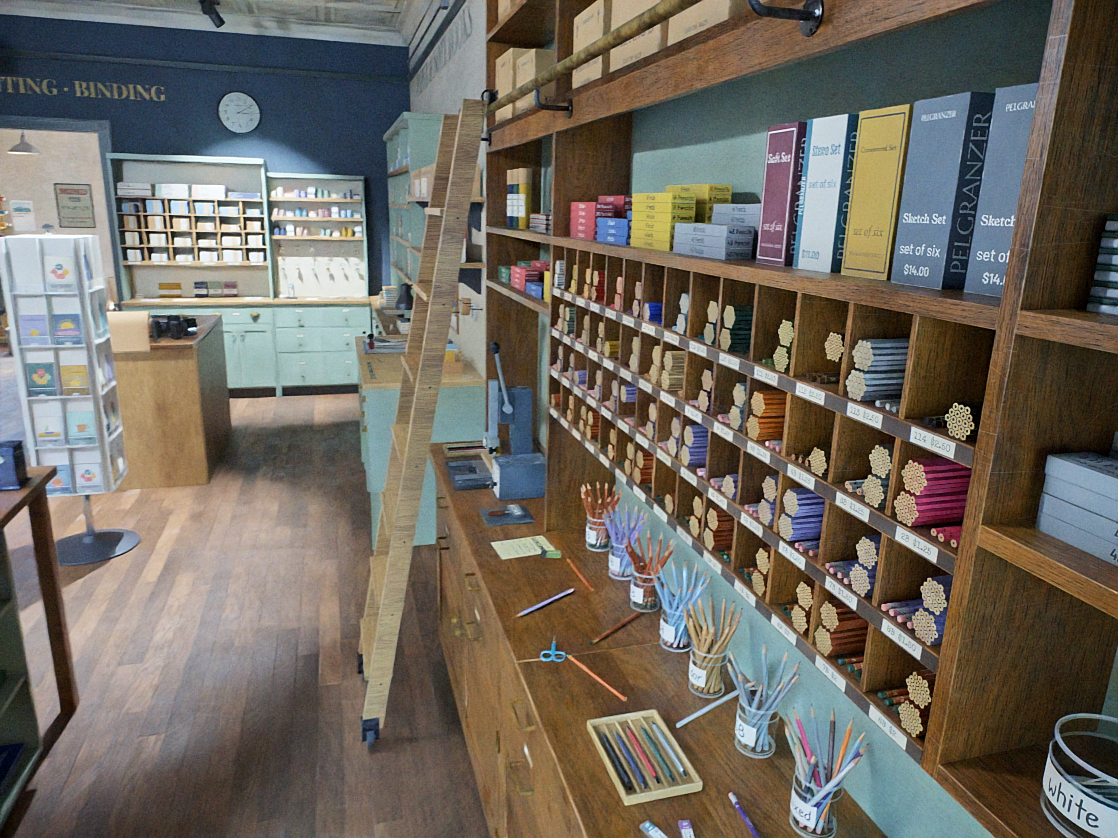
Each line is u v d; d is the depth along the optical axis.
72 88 6.437
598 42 1.293
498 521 2.201
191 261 6.763
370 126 7.145
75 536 4.092
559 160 1.905
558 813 1.389
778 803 1.188
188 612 3.416
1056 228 0.621
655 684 1.478
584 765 1.258
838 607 0.903
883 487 0.809
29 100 6.376
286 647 3.168
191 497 4.727
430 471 4.058
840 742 1.227
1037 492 0.690
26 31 6.254
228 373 6.998
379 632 2.491
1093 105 0.601
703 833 1.127
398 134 6.125
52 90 6.402
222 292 7.113
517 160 2.740
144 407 4.728
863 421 0.825
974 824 0.968
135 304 6.625
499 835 1.993
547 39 2.555
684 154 1.661
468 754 2.579
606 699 1.429
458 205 2.219
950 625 0.720
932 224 0.795
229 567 3.843
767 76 1.337
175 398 4.764
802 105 1.243
